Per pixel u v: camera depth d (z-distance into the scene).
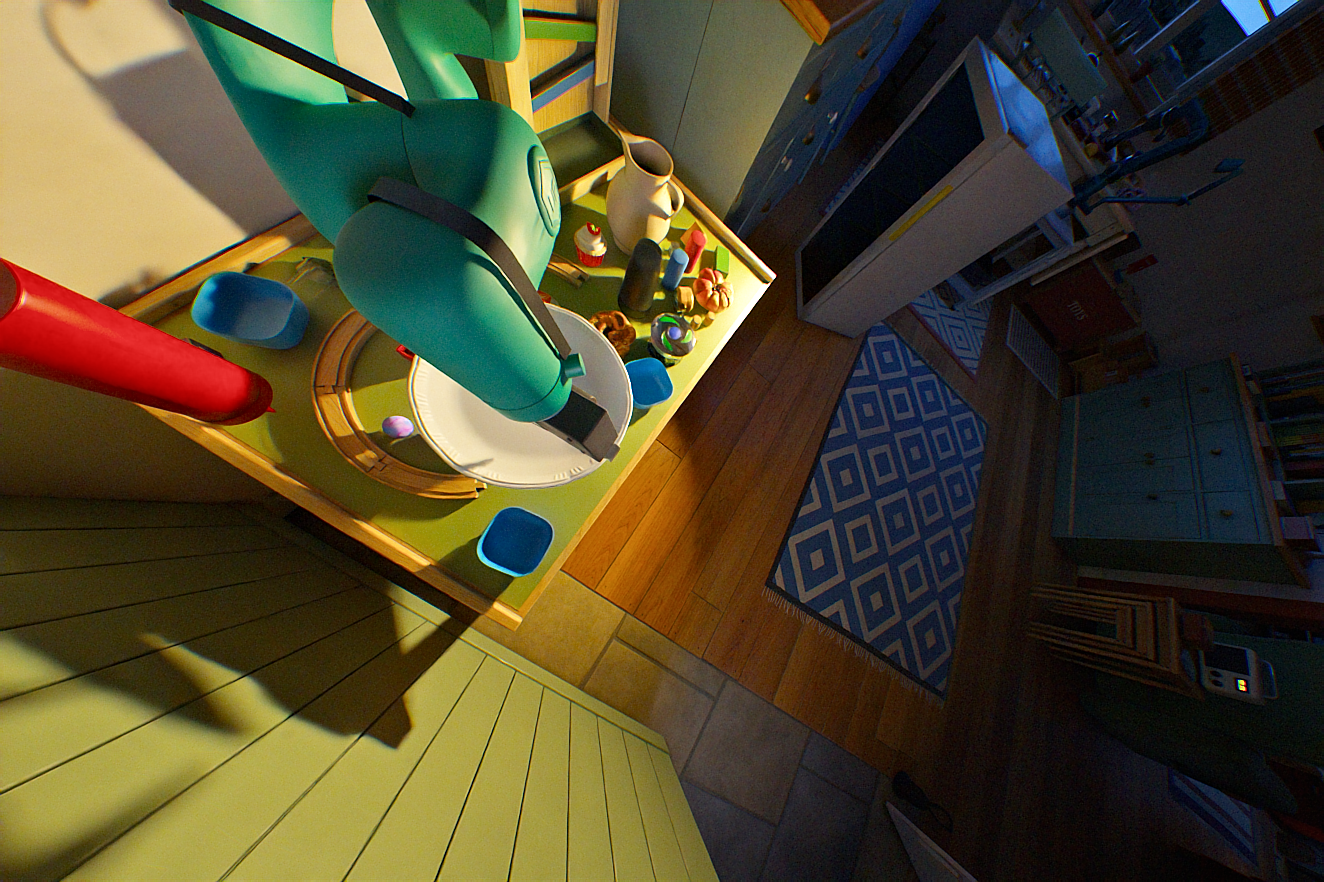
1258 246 2.042
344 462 0.415
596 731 0.716
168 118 0.304
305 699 0.381
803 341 1.599
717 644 1.126
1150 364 2.547
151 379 0.256
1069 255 1.913
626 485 1.116
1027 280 2.709
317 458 0.405
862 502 1.524
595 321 0.558
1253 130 1.757
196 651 0.349
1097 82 1.263
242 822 0.256
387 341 0.460
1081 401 2.519
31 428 0.350
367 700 0.433
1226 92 1.669
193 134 0.323
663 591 1.092
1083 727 1.867
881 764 1.283
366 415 0.433
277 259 0.429
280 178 0.134
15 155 0.251
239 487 0.622
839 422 1.572
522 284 0.148
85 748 0.236
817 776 1.172
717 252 0.714
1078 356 2.992
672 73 0.674
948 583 1.645
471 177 0.131
